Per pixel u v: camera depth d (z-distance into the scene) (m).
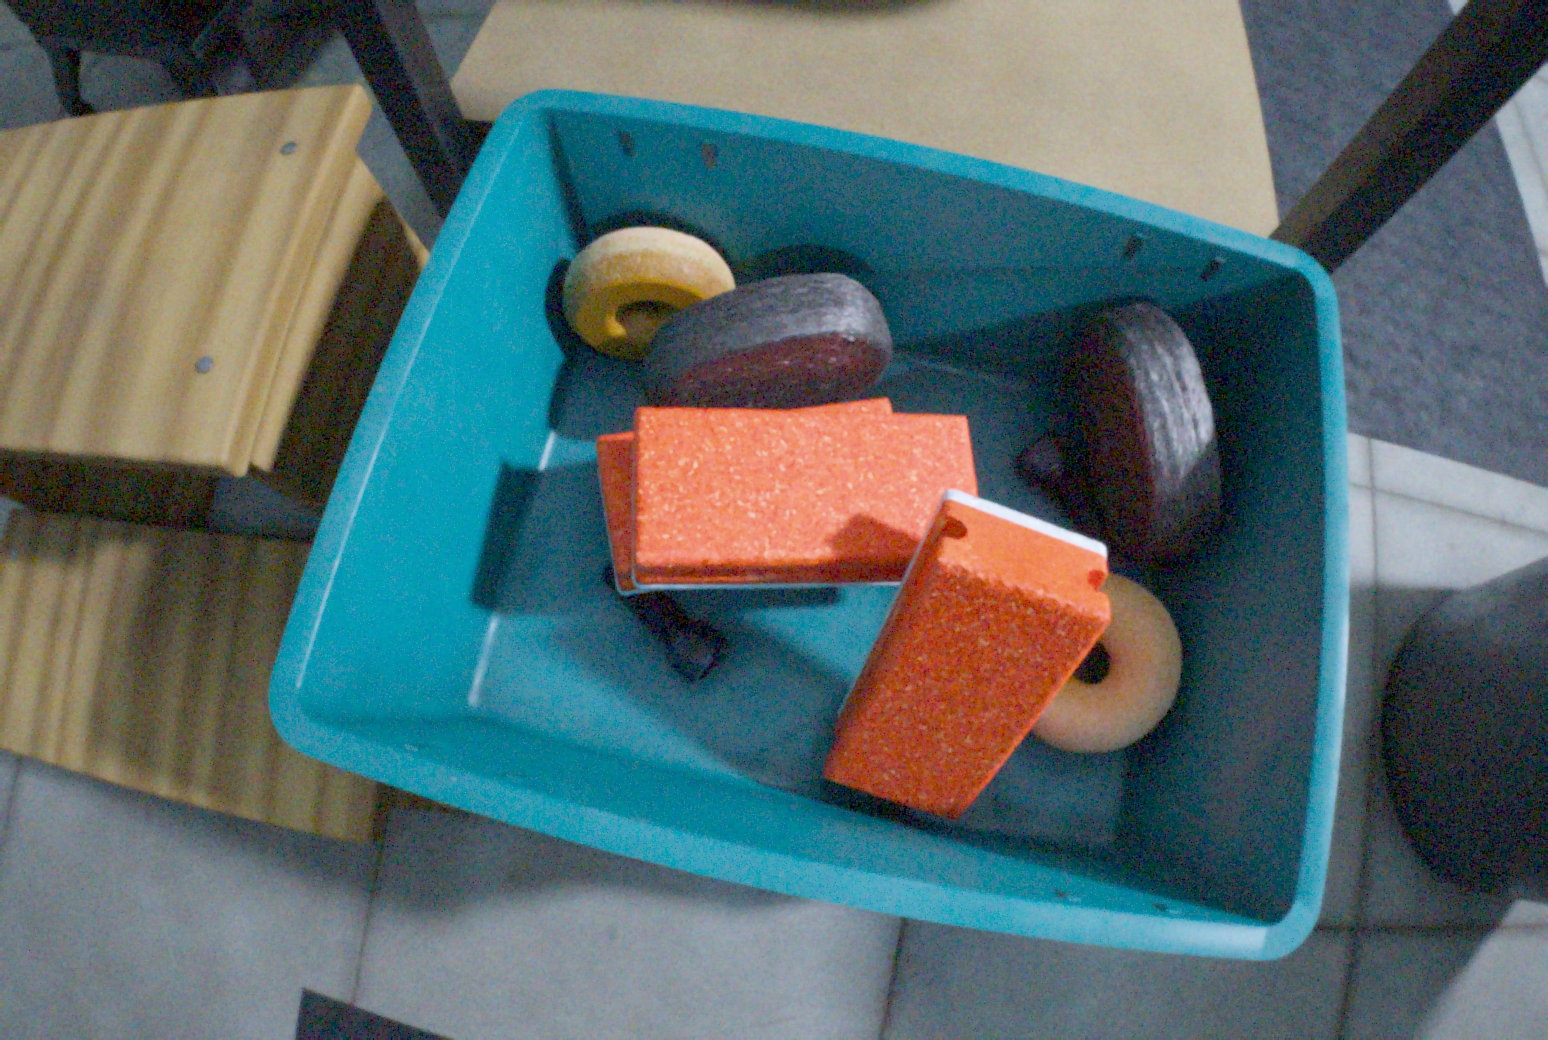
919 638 0.304
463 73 0.597
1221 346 0.390
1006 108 0.590
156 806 0.632
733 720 0.408
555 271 0.415
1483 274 0.832
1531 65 0.289
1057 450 0.424
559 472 0.446
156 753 0.443
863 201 0.364
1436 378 0.782
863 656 0.419
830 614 0.425
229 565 0.481
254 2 0.948
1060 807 0.396
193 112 0.350
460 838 0.637
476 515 0.385
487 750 0.314
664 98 0.586
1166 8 0.639
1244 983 0.602
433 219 0.820
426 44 0.493
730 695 0.412
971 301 0.413
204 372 0.303
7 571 0.475
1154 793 0.367
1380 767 0.658
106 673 0.457
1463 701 0.559
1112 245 0.349
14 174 0.343
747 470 0.339
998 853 0.339
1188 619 0.380
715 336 0.376
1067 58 0.611
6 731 0.440
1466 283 0.825
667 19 0.615
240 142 0.342
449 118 0.554
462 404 0.351
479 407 0.367
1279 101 0.899
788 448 0.345
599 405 0.458
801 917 0.625
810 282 0.380
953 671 0.310
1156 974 0.607
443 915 0.617
